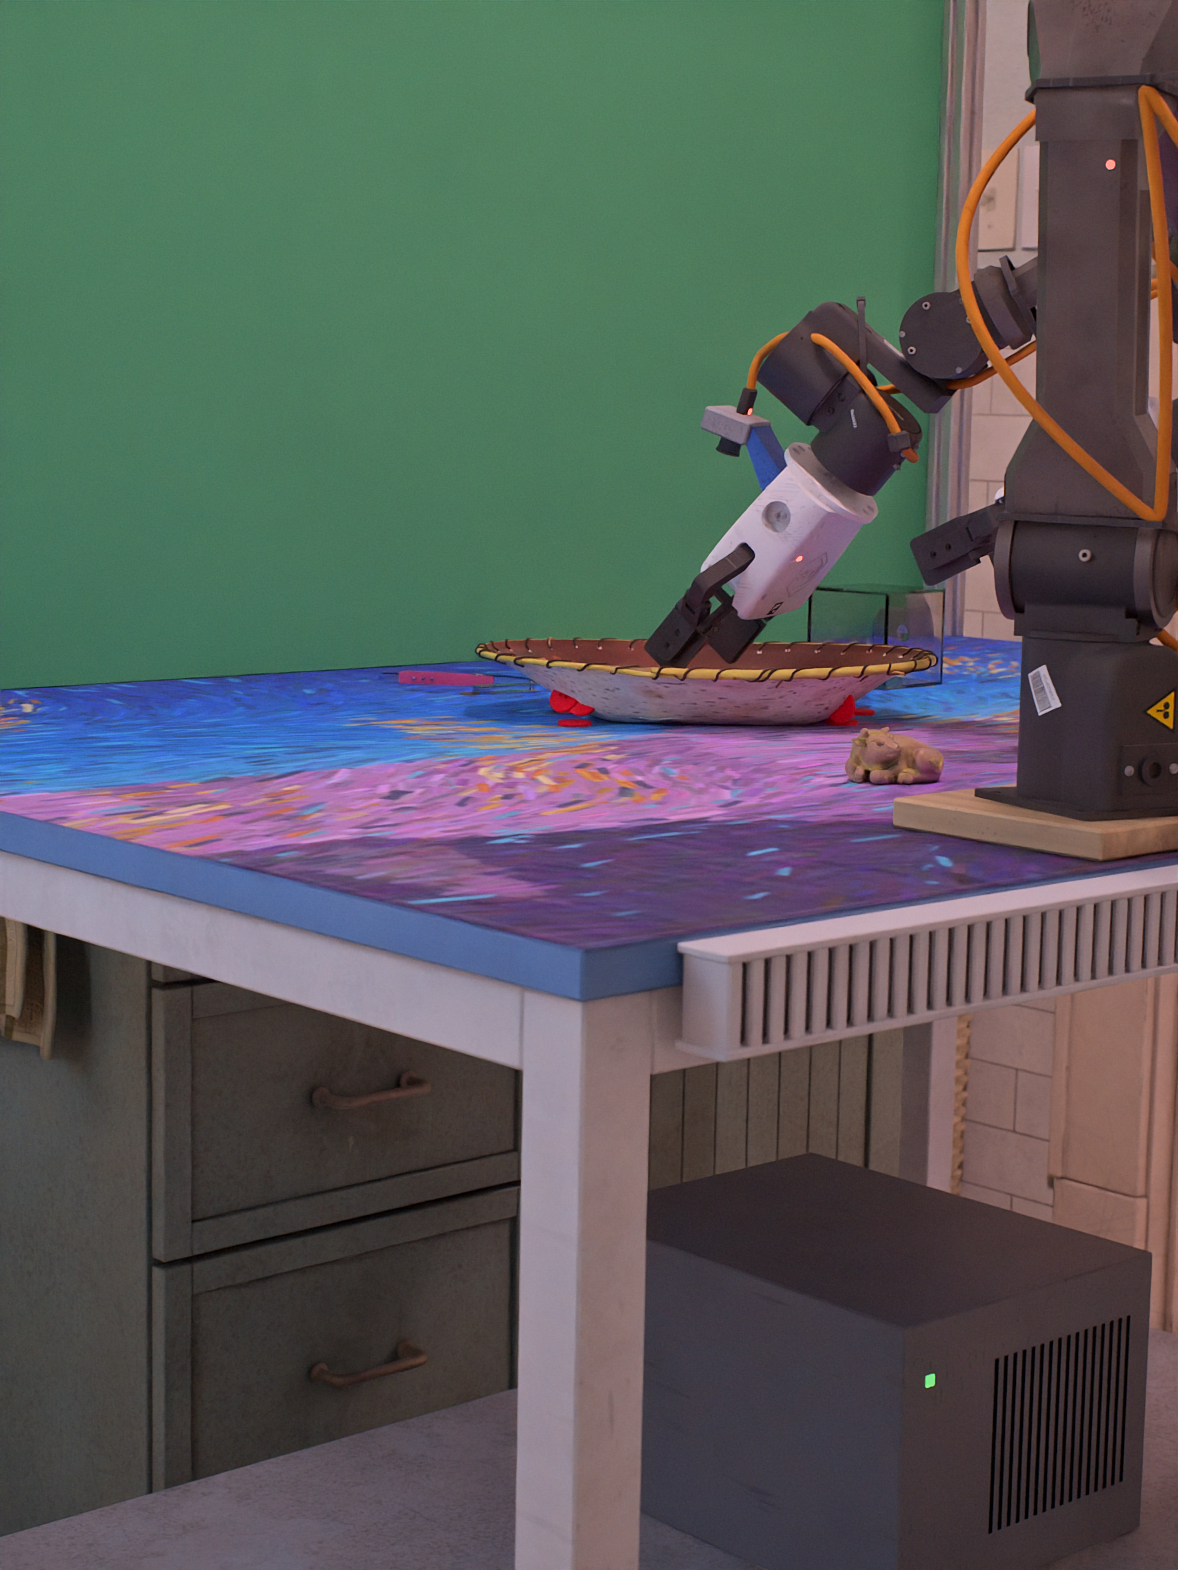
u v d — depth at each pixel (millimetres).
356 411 2186
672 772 1620
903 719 1925
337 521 2186
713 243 2424
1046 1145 3201
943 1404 1907
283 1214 2344
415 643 2252
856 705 2012
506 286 2274
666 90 2368
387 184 2182
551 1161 1124
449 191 2224
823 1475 1939
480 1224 2508
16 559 1998
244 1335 2336
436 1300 2481
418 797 1497
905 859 1320
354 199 2162
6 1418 2466
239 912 1265
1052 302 1358
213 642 2120
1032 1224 2117
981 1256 2034
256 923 1271
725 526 2473
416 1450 2206
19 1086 2406
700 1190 2191
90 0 1988
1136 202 1337
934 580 1729
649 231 2372
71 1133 2349
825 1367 1929
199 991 2259
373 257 2181
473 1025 1156
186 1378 2293
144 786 1519
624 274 2359
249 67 2084
